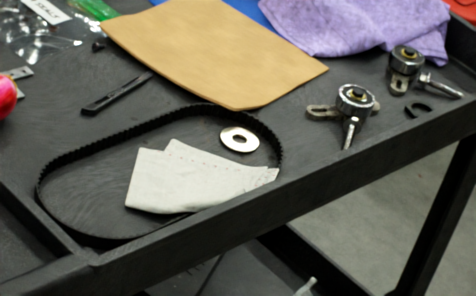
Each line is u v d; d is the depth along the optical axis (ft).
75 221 4.889
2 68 5.595
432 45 6.555
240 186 5.190
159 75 5.858
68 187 5.044
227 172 5.356
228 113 5.688
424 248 7.205
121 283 4.608
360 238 9.413
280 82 6.031
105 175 5.165
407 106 6.127
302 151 5.647
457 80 6.514
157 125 5.506
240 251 8.046
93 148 5.239
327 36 6.410
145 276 4.706
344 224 9.503
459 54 6.664
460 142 6.798
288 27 6.422
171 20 6.246
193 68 5.929
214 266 7.749
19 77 5.551
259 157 5.530
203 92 5.733
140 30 6.066
